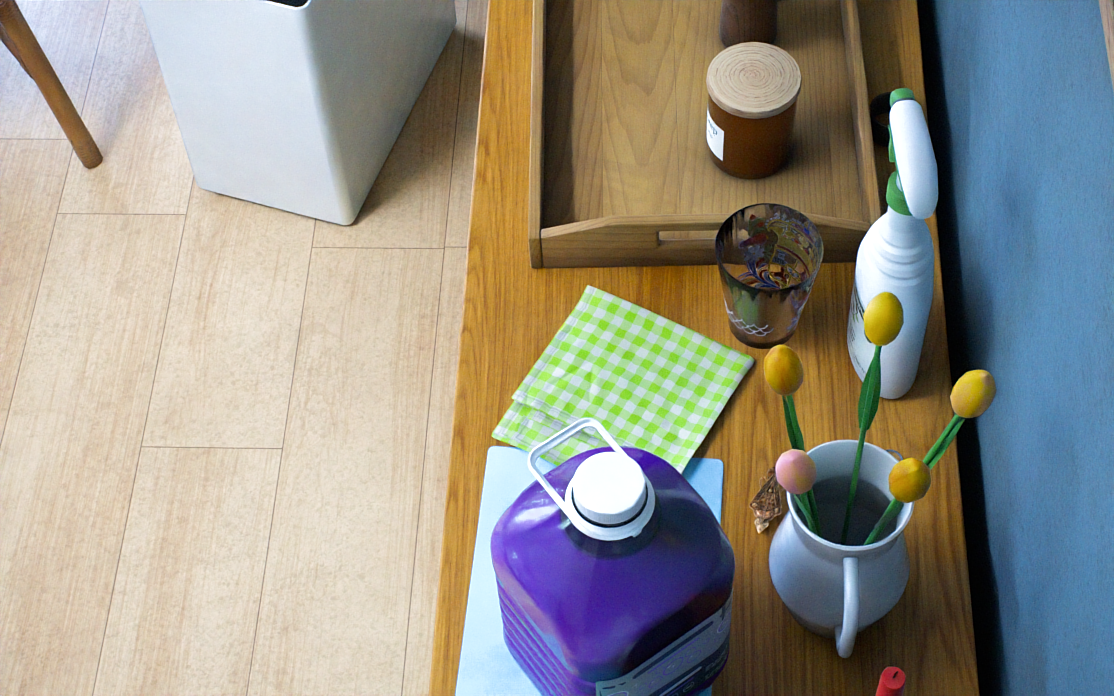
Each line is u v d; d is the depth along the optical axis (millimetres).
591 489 1245
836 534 1501
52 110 2730
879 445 1570
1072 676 1222
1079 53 1221
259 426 2550
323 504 2478
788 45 1816
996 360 1519
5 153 2840
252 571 2425
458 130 2836
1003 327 1489
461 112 2856
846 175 1723
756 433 1580
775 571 1436
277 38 2426
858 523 1489
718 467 1560
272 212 2759
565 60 1814
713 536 1303
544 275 1681
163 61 2550
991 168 1552
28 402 2584
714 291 1665
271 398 2574
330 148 2587
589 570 1264
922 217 1406
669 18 1841
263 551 2441
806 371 1614
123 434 2549
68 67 2936
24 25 2615
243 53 2476
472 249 1700
